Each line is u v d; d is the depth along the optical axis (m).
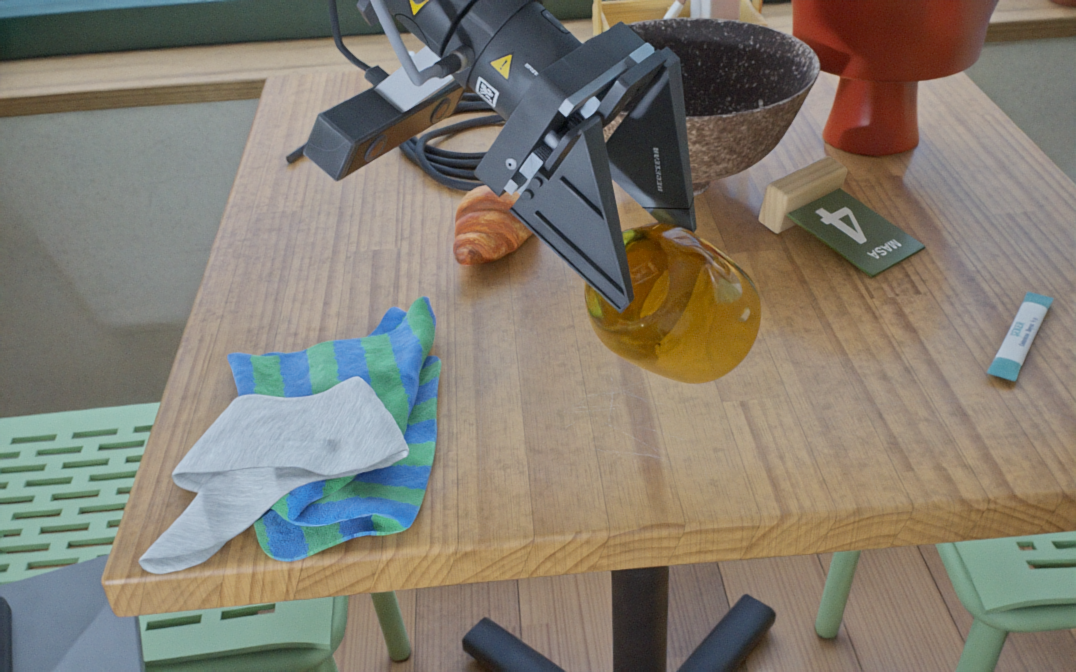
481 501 0.621
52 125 1.454
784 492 0.616
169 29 1.503
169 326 1.648
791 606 1.502
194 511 0.615
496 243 0.815
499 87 0.559
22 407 1.715
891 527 0.608
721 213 0.874
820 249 0.822
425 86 0.600
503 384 0.708
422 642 1.482
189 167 1.502
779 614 1.491
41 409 1.719
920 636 1.452
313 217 0.902
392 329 0.755
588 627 1.488
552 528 0.601
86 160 1.486
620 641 1.160
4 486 1.117
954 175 0.904
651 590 1.102
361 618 1.521
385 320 0.761
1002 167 0.910
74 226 1.542
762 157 0.842
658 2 1.084
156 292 1.612
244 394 0.696
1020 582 0.943
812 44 0.886
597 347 0.736
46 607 0.714
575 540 0.598
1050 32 1.458
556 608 1.517
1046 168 0.905
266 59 1.466
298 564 0.593
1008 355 0.695
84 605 0.714
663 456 0.644
